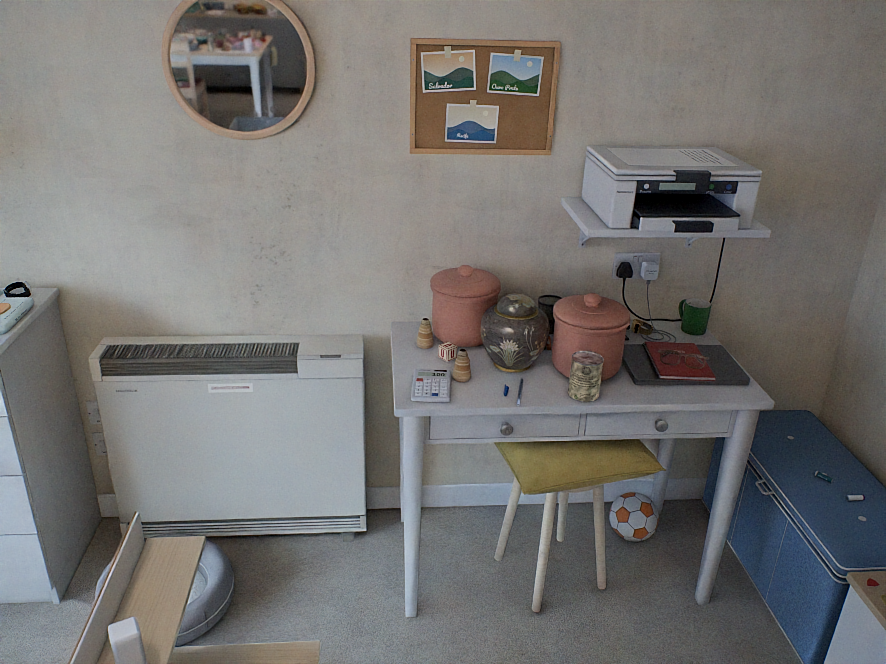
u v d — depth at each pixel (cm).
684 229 191.5
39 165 210.1
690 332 234.5
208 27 196.7
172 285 228.2
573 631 221.9
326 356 223.0
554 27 206.1
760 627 225.4
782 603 220.2
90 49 198.7
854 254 243.1
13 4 192.7
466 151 217.1
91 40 197.8
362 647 214.4
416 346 222.4
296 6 198.4
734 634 222.7
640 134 220.6
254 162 214.7
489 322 204.1
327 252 227.9
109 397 224.1
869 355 241.3
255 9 195.6
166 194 216.5
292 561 244.6
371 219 224.7
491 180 222.7
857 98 221.5
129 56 200.2
